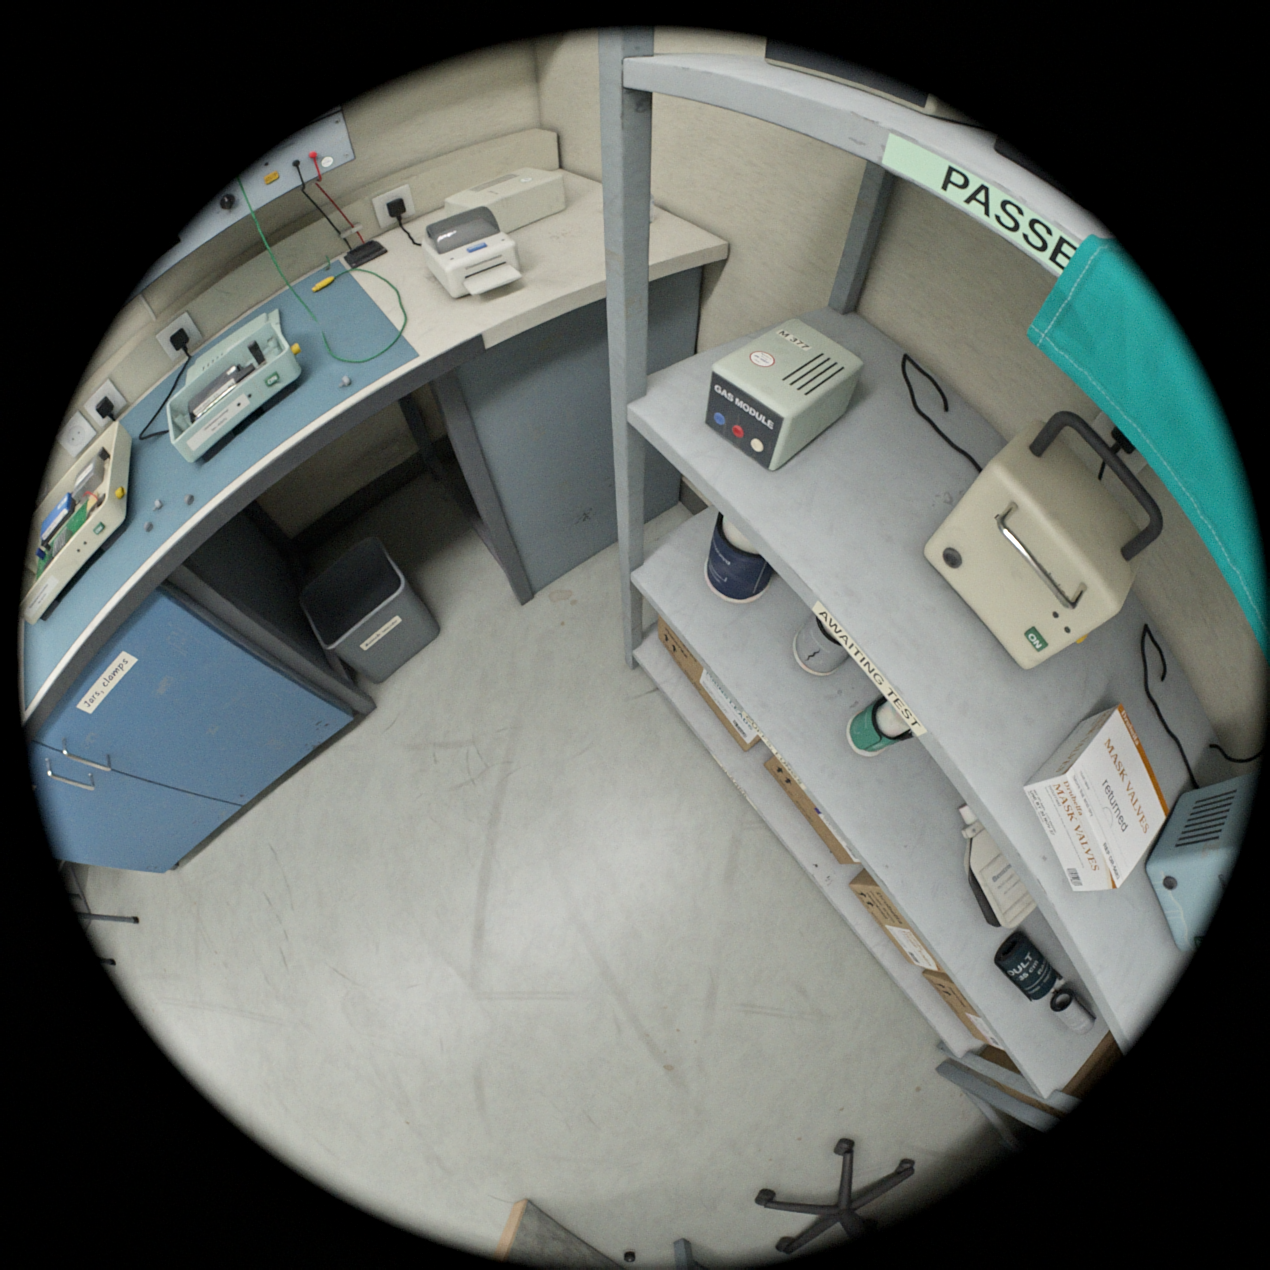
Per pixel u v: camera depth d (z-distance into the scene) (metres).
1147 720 0.458
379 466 1.519
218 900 1.168
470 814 1.307
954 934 0.739
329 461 1.363
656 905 1.239
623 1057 1.095
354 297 0.724
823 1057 1.085
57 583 0.485
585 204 0.831
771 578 0.947
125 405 0.668
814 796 0.829
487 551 1.565
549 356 0.858
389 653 1.348
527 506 1.180
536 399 0.929
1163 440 0.141
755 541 0.541
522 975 1.168
